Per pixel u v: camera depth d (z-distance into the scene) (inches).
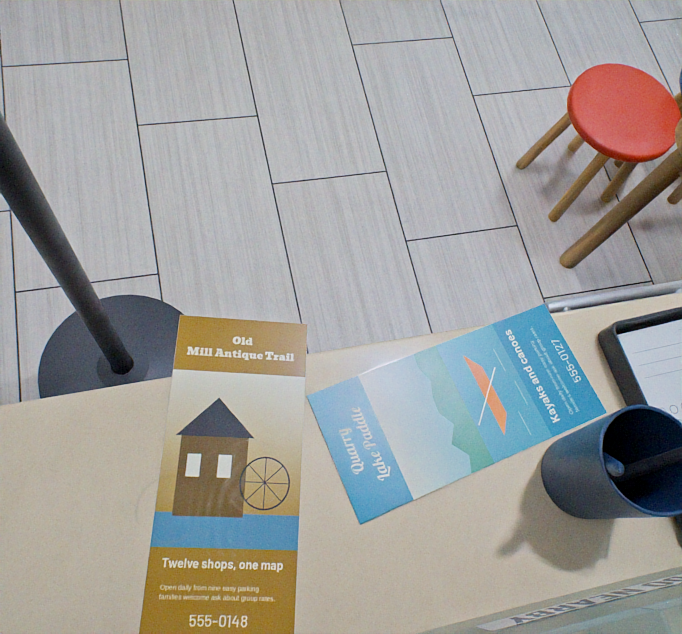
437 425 18.81
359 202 60.58
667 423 16.30
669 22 74.86
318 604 16.69
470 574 17.47
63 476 17.00
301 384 18.71
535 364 19.96
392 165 62.63
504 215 62.21
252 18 66.94
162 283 54.90
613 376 20.16
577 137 64.17
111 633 15.84
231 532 16.98
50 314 52.62
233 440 17.86
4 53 61.23
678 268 62.58
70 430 17.44
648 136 53.41
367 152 62.79
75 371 50.33
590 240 56.24
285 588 16.67
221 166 59.96
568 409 19.55
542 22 72.29
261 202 59.14
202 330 18.91
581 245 57.50
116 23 64.32
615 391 20.05
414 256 59.22
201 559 16.65
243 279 56.05
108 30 63.87
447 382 19.35
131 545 16.61
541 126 66.84
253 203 58.99
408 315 56.92
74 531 16.55
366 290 57.27
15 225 55.05
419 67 67.58
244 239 57.50
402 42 68.52
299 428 18.22
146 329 52.31
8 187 25.30
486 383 19.51
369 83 65.93
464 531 17.86
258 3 67.78
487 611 17.18
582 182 57.54
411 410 18.87
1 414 17.36
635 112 54.19
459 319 57.45
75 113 59.90
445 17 70.64
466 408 19.12
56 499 16.77
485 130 65.70
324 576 16.95
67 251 31.52
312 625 16.49
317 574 16.94
